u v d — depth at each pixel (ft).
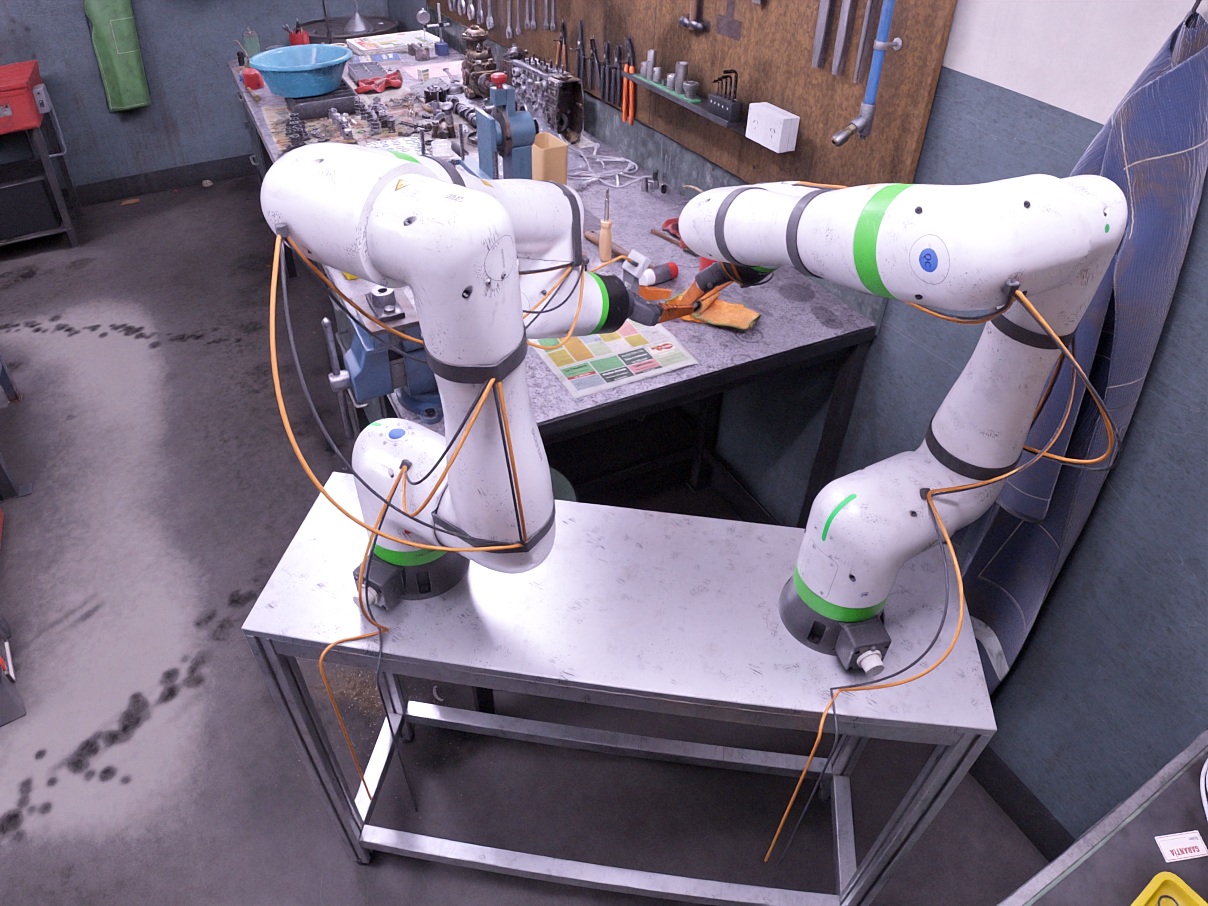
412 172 2.403
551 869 4.922
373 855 5.349
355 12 13.376
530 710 6.346
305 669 6.558
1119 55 3.529
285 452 8.766
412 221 2.261
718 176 6.764
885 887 5.261
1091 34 3.621
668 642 3.589
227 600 7.095
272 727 6.111
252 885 5.130
